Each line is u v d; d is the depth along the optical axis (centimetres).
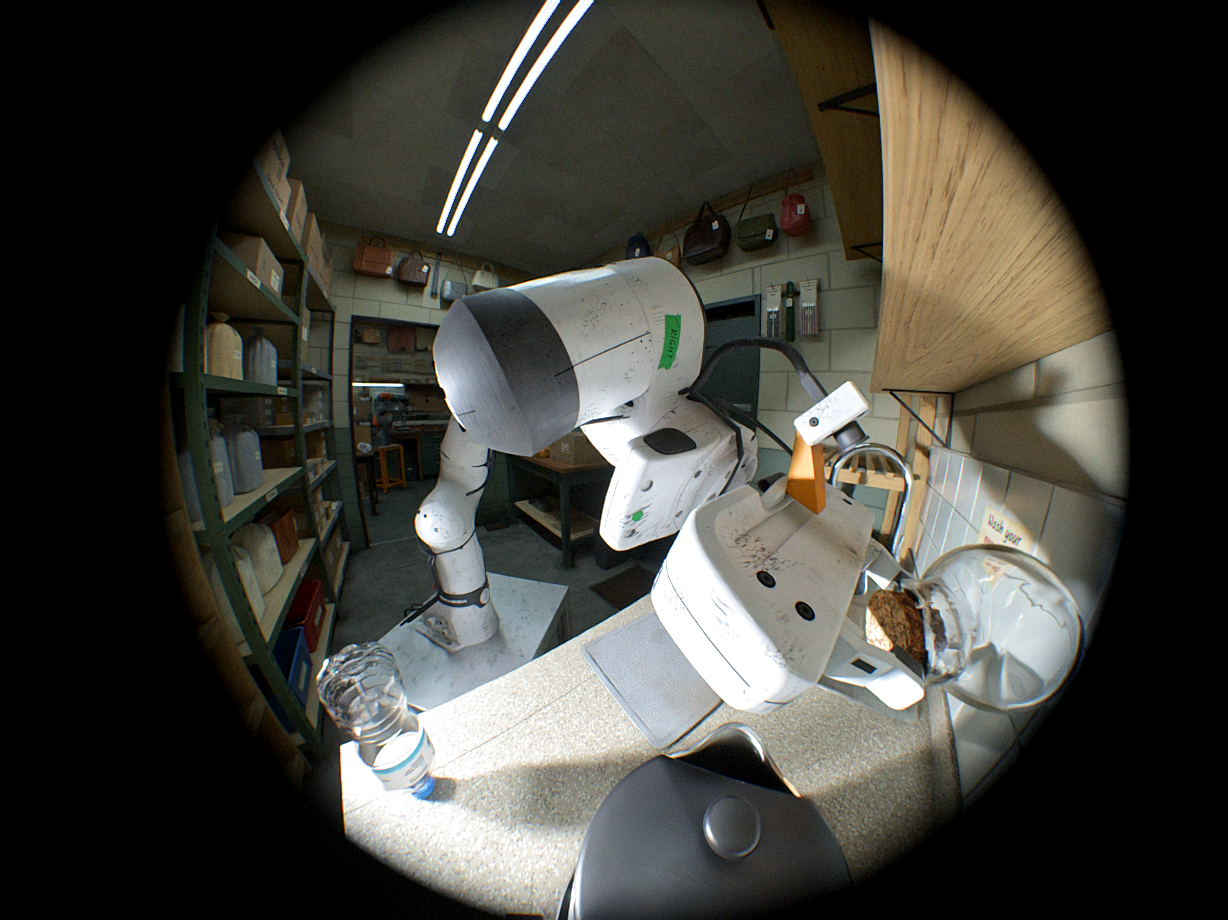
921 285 13.2
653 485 13.4
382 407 336.1
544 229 200.9
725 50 63.6
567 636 79.8
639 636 44.2
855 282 112.2
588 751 24.2
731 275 159.2
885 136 5.5
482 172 130.0
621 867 5.8
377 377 373.2
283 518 83.7
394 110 75.1
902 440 102.6
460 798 16.5
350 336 168.6
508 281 263.5
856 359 117.5
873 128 42.9
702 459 15.7
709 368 18.0
